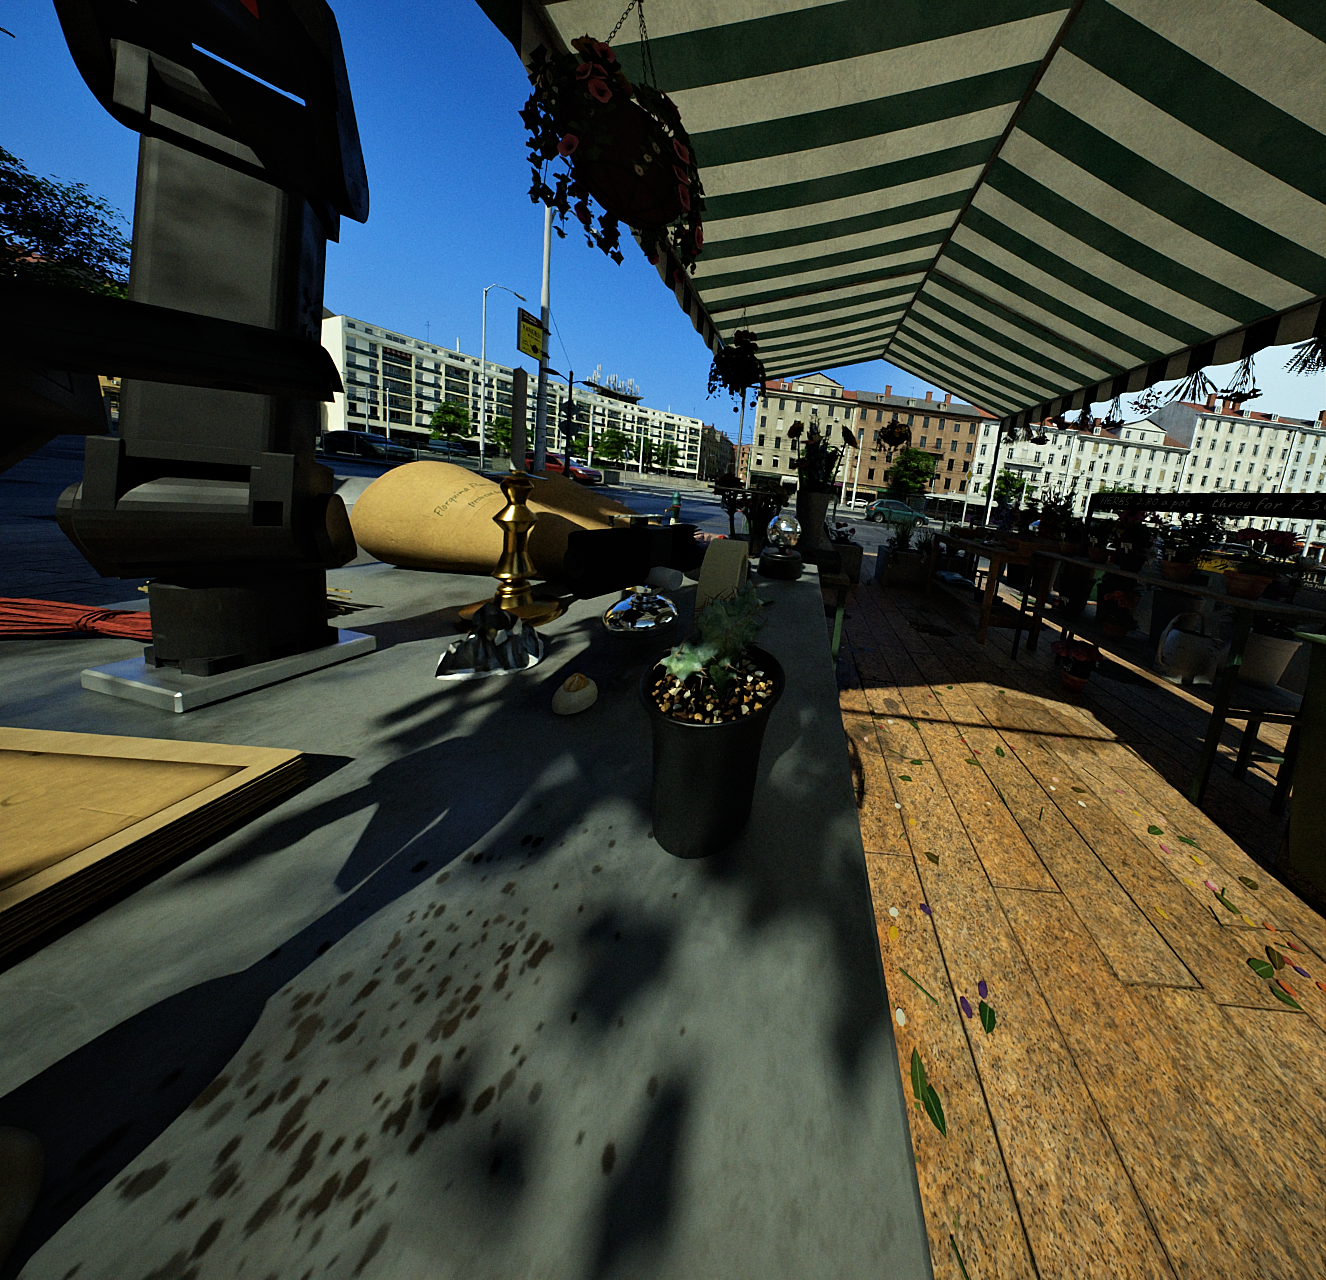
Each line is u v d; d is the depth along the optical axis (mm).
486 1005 101
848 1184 81
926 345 3013
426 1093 86
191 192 186
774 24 929
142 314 78
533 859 139
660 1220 75
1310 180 1123
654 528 348
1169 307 1729
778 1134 87
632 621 334
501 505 443
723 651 153
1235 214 1280
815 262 1912
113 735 169
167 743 152
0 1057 84
